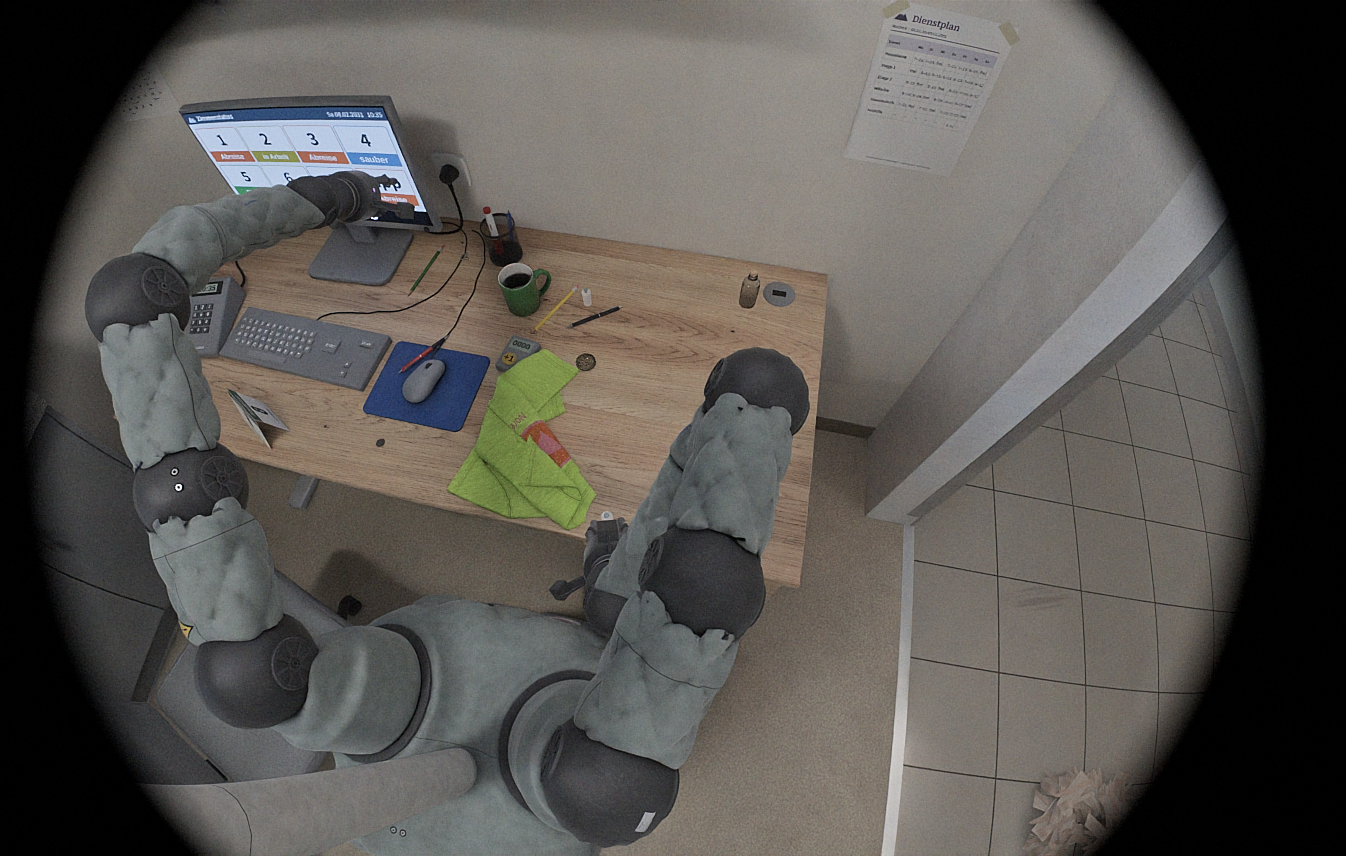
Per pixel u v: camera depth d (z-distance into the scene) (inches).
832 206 43.74
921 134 36.30
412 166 40.95
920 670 60.23
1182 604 61.77
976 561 65.99
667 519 23.71
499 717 23.10
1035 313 37.12
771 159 41.30
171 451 17.32
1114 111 28.92
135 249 18.05
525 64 38.49
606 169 45.65
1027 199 38.27
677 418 43.21
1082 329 33.33
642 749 15.97
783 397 19.11
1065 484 70.48
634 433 42.63
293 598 47.41
